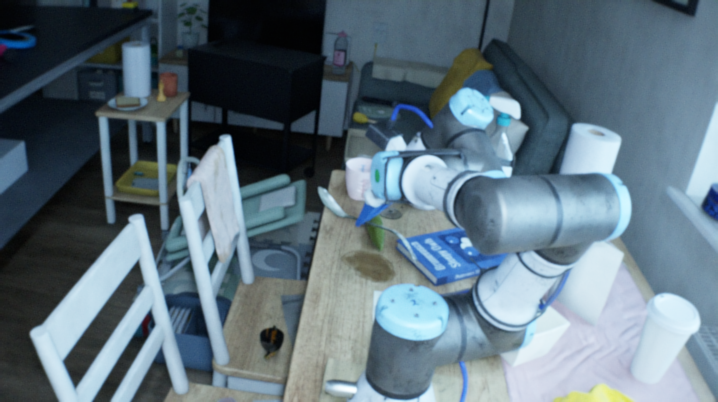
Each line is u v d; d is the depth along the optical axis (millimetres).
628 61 1793
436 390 874
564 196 557
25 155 2444
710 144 1313
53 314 780
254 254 2506
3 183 2281
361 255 1214
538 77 2828
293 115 2816
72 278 2218
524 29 3179
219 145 1361
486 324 720
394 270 1178
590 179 583
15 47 2220
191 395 1198
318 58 2896
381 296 727
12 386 1685
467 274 1171
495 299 707
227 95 2872
